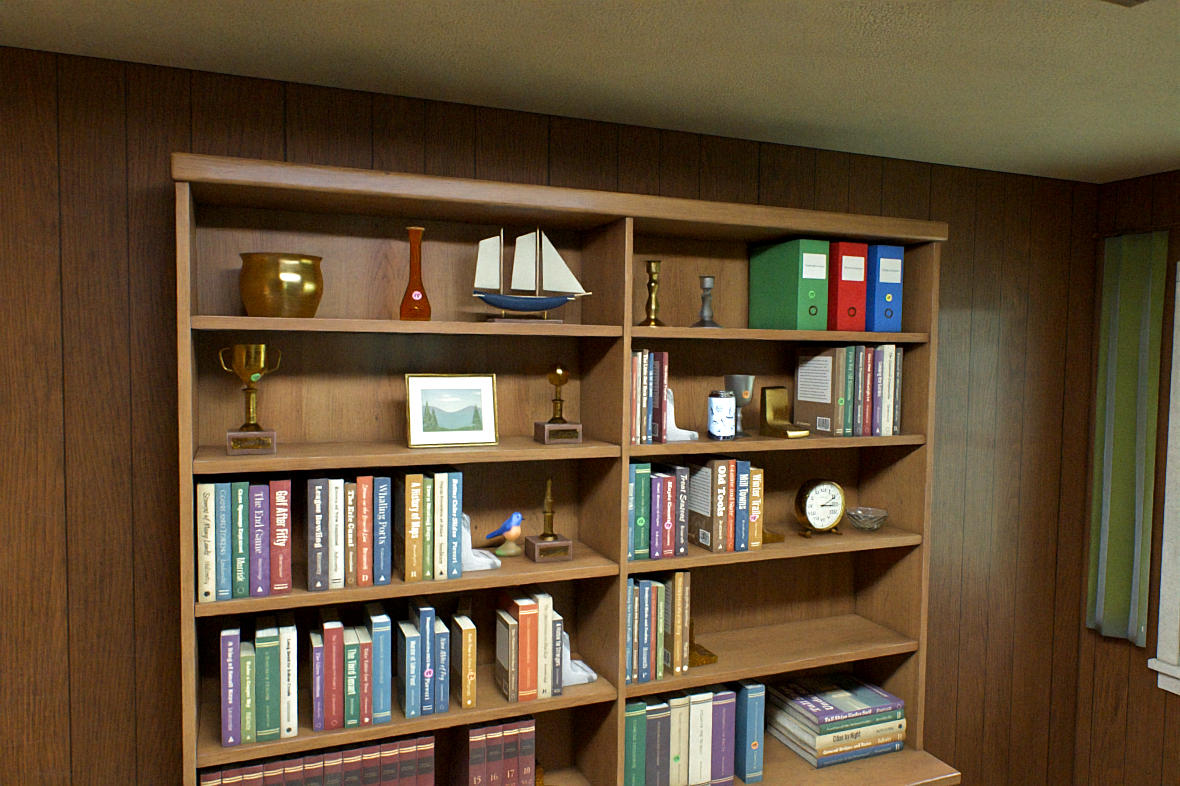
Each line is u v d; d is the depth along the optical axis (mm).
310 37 1557
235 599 1603
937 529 2611
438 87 1849
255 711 1765
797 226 2003
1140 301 2626
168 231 1748
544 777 2103
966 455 2640
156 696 1788
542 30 1506
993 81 1756
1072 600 2863
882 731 2239
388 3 1396
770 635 2290
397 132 1916
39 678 1703
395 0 1384
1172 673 2560
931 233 2161
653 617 1965
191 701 1565
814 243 2077
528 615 1836
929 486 2232
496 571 1826
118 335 1724
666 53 1616
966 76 1727
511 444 1887
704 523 2052
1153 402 2574
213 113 1768
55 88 1658
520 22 1471
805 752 2213
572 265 2088
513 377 2045
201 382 1780
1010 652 2763
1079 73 1699
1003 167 2573
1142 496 2604
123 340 1728
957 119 2048
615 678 1924
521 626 1833
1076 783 2898
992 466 2686
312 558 1656
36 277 1663
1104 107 1931
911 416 2273
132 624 1763
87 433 1712
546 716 2128
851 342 2432
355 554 1693
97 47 1626
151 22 1494
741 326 2286
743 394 2095
